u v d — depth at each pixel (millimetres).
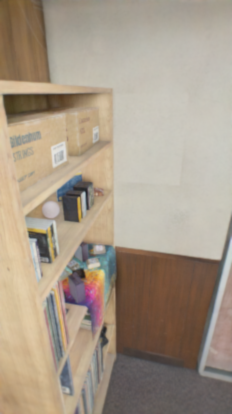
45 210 955
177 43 988
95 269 1212
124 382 1758
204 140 1123
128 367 1855
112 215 1333
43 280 660
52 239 715
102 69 1096
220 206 1239
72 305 1008
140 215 1371
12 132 515
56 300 717
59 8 1033
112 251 1369
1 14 810
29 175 593
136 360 1904
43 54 1085
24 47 948
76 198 908
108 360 1828
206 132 1107
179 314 1623
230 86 1008
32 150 591
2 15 815
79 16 1028
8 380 787
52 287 697
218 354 1774
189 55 996
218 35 945
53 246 726
